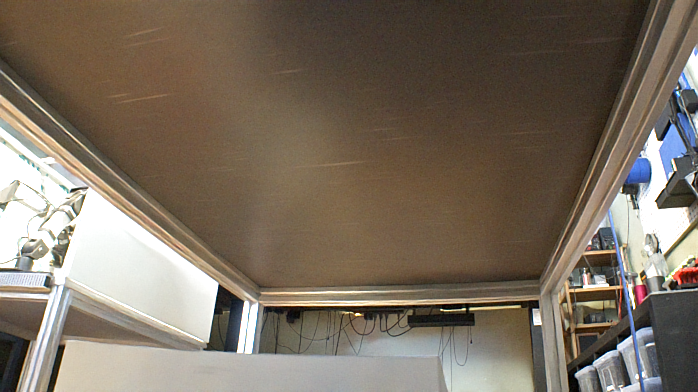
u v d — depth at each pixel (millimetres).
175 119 639
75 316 1666
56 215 1610
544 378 2064
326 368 365
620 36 469
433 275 1176
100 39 501
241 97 594
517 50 502
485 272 1146
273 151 704
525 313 2683
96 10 462
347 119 629
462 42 498
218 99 599
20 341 2417
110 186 736
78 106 613
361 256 1076
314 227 944
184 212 908
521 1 443
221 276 1119
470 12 460
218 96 593
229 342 2503
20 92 559
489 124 624
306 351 2863
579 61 509
